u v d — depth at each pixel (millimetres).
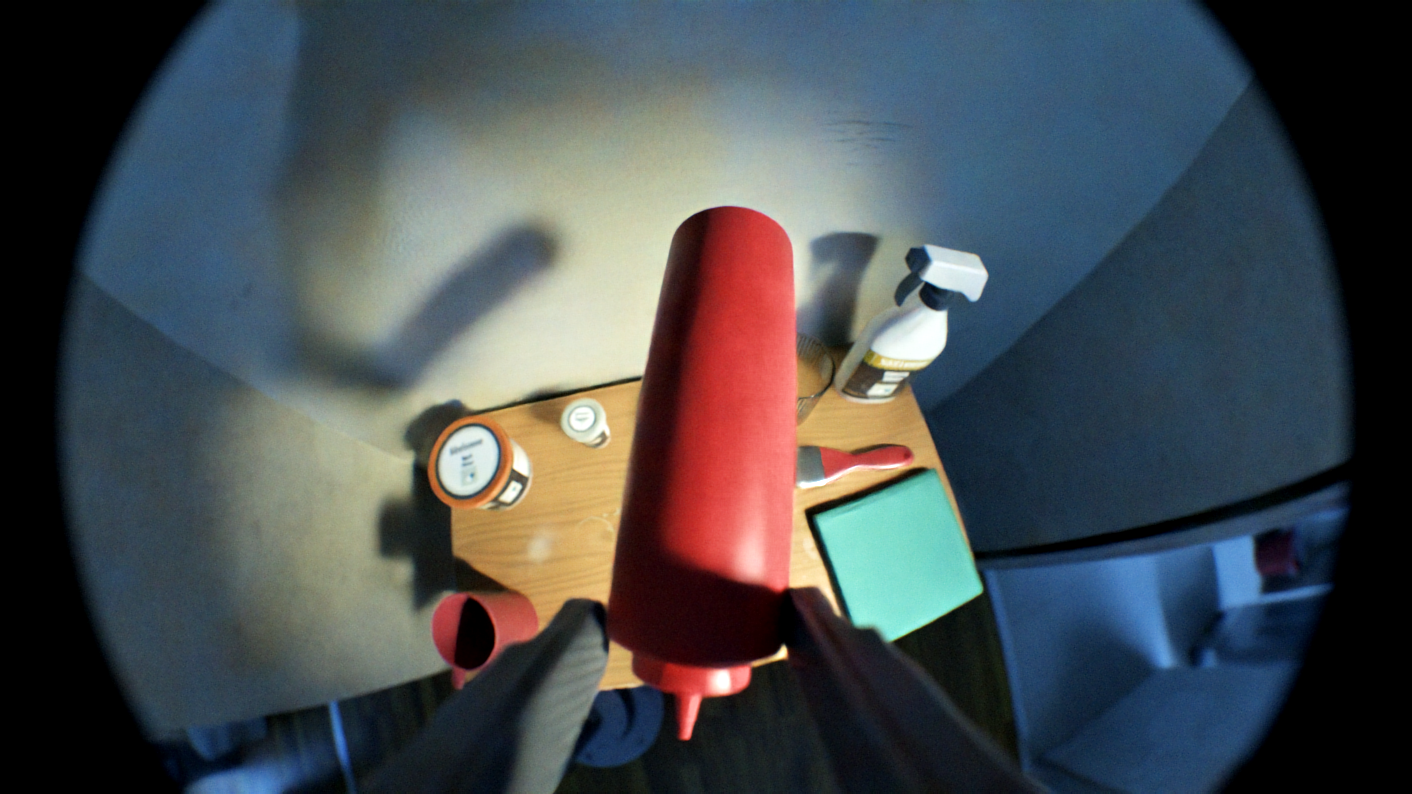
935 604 364
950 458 1017
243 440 273
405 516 579
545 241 283
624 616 88
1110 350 459
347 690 318
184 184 91
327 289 239
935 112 218
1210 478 280
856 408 479
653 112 204
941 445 1043
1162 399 366
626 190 258
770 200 293
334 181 165
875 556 393
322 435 416
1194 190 222
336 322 276
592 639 90
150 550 121
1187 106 140
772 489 100
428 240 243
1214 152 166
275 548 291
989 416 826
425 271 269
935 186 292
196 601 159
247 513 261
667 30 154
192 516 183
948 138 241
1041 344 622
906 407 478
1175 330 323
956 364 747
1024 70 170
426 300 298
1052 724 691
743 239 127
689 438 100
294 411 366
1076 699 710
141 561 107
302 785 549
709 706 819
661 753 763
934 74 187
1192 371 304
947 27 150
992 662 812
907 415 474
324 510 393
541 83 167
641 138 220
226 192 120
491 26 125
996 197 306
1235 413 235
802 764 740
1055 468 629
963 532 408
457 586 390
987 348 698
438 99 152
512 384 470
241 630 203
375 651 401
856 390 451
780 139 238
